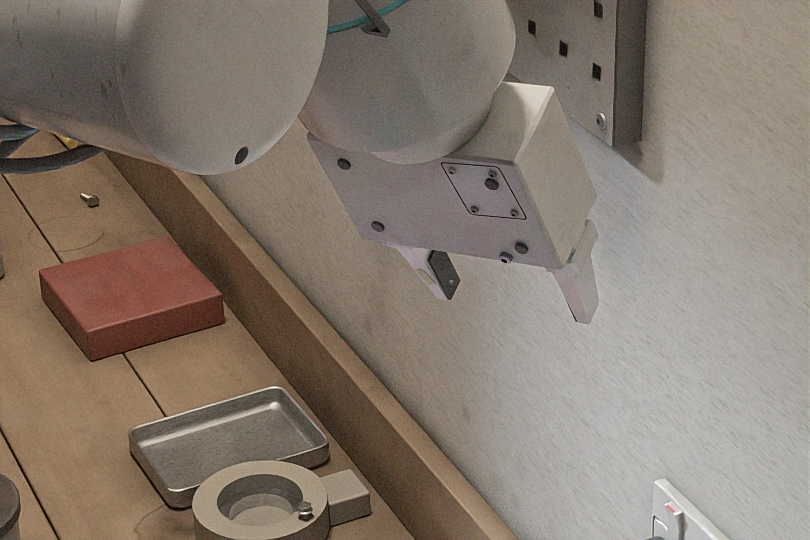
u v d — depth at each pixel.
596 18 1.086
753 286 1.038
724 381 1.090
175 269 1.889
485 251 0.843
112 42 0.606
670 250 1.111
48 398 1.753
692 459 1.145
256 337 1.826
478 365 1.409
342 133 0.760
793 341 1.014
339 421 1.658
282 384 1.764
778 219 1.000
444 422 1.497
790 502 1.055
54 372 1.792
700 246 1.079
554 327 1.277
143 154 0.637
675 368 1.138
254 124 0.652
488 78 0.756
